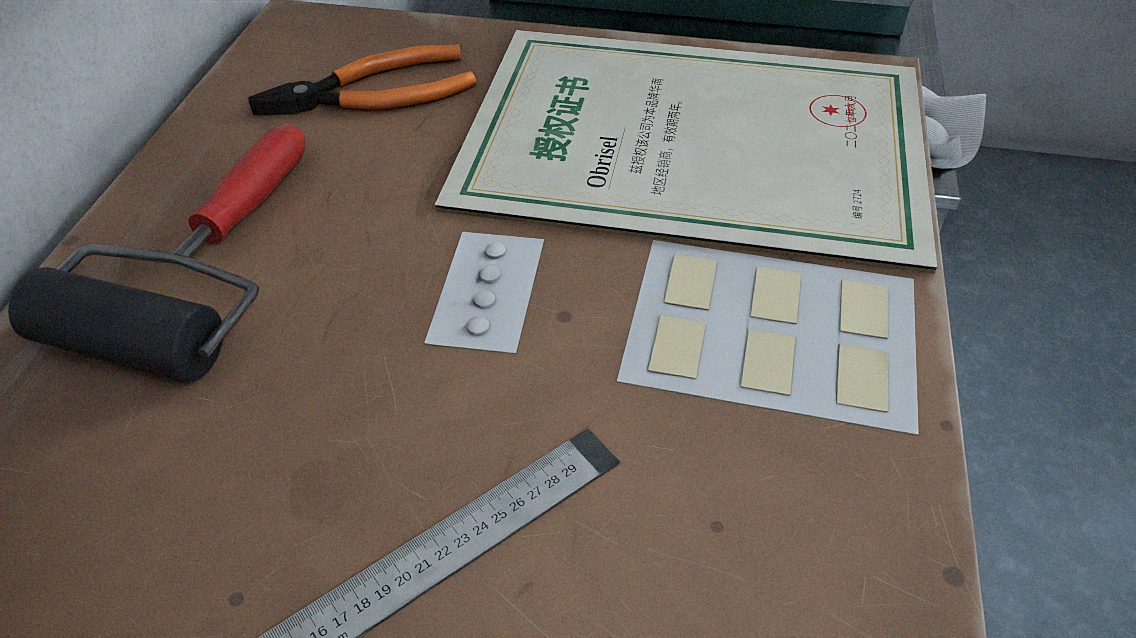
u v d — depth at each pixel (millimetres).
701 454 428
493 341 478
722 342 476
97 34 566
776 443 432
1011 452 1445
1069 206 1856
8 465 429
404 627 372
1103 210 1846
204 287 509
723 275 510
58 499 416
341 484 419
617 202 548
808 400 449
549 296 501
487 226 542
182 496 416
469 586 384
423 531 402
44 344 481
